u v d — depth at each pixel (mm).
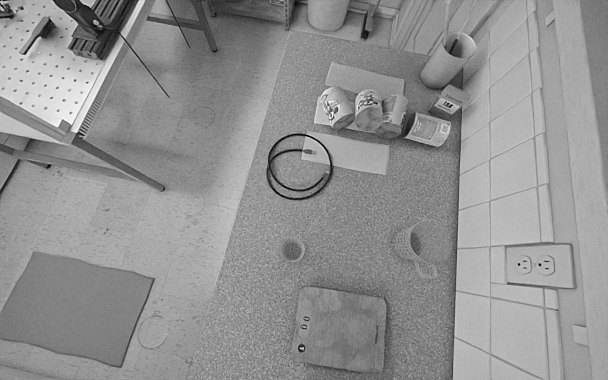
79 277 1426
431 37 1350
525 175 471
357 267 611
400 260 618
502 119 564
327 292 576
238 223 633
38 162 1541
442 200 665
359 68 780
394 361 556
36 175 1596
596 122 193
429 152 704
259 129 1732
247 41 1946
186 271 1457
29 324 1353
